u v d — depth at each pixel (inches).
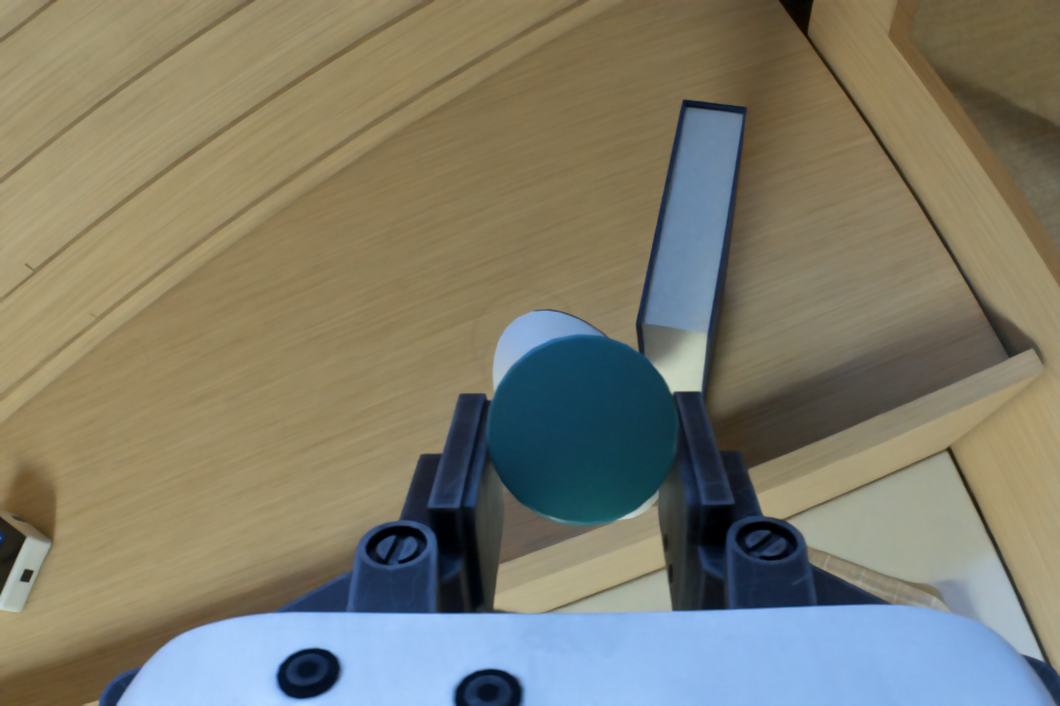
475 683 2.64
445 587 4.34
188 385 19.48
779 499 17.92
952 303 18.12
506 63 21.97
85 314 19.23
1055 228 13.54
